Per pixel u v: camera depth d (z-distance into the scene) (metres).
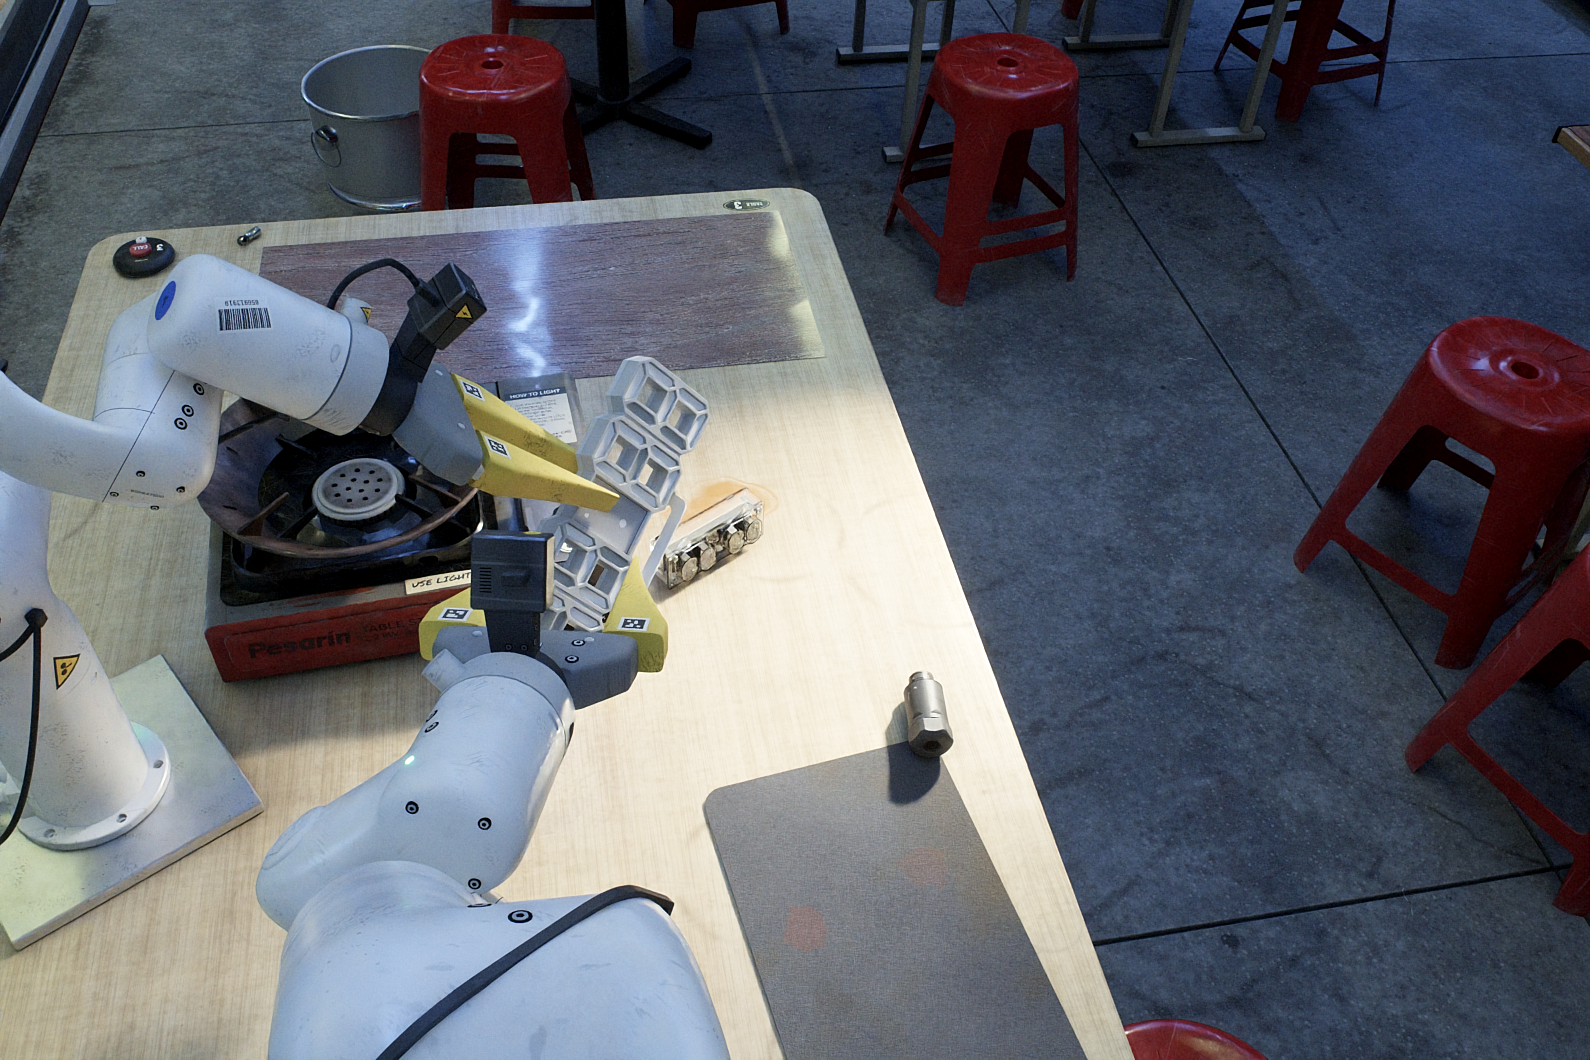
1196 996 1.853
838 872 1.116
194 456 0.846
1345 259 3.162
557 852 1.122
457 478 0.922
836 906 1.094
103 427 0.809
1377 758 2.148
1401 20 4.114
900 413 2.706
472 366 1.567
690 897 1.097
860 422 1.523
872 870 1.118
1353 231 3.250
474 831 0.642
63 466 0.812
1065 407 2.738
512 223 1.782
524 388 1.399
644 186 3.272
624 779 1.175
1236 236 3.213
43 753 1.025
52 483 0.826
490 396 1.015
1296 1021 1.832
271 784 1.158
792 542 1.386
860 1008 1.033
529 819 0.661
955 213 2.859
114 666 1.241
